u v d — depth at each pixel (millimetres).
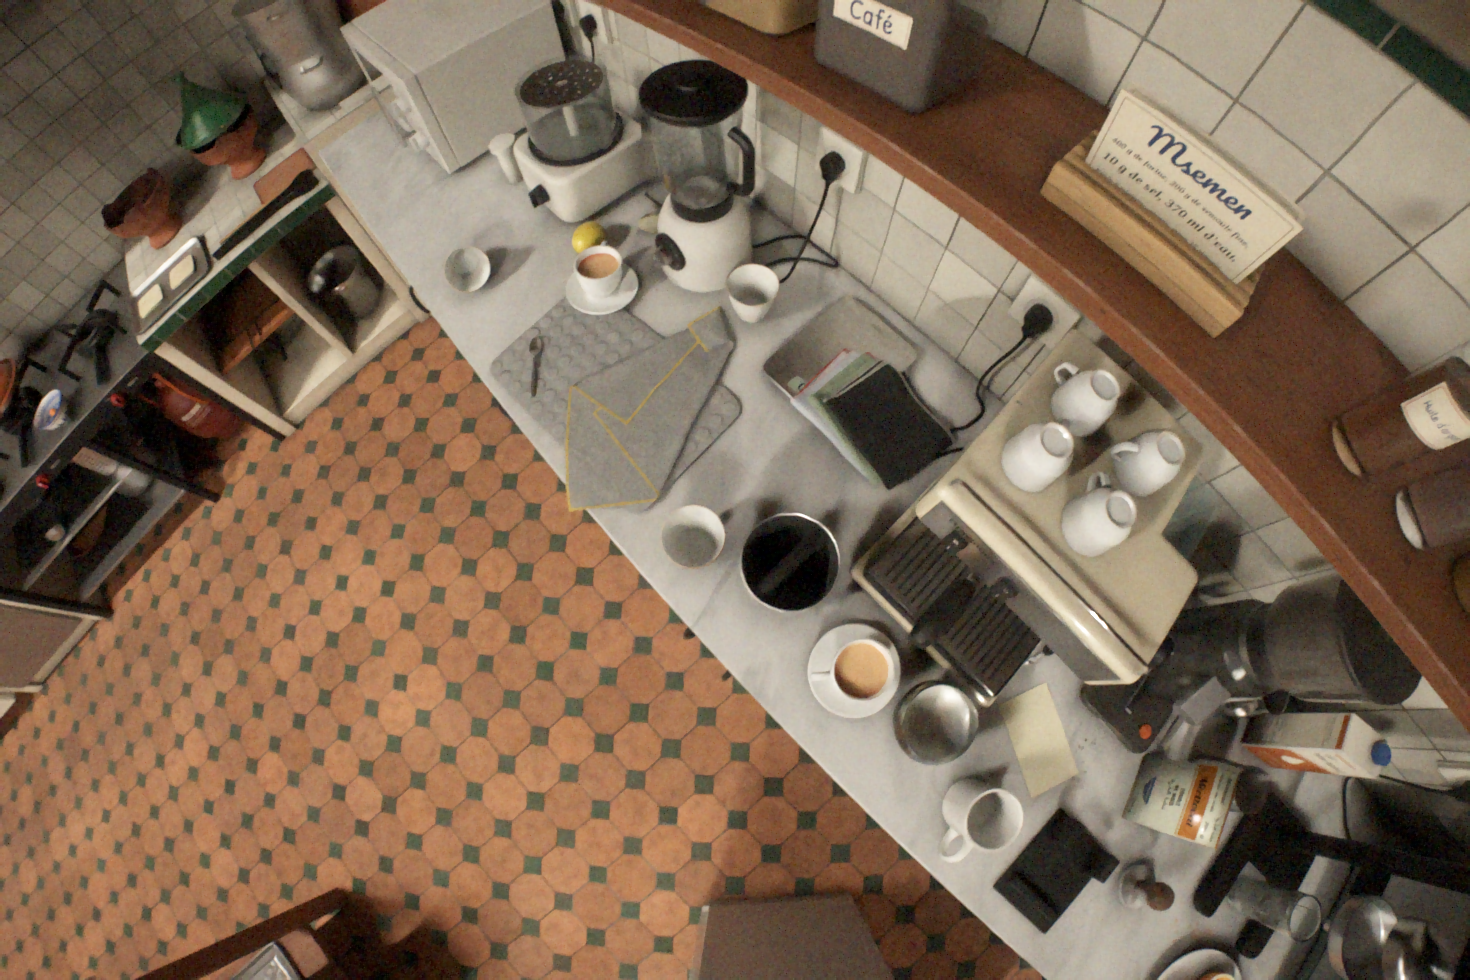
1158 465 461
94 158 1151
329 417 1930
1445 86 216
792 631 782
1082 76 450
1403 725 512
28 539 1275
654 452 877
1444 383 222
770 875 1381
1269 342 350
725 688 1583
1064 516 491
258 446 1893
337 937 1265
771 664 766
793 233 1041
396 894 1334
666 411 901
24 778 1351
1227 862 596
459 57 930
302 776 1456
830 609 792
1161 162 313
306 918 1135
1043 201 397
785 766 1497
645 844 1418
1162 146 303
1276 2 274
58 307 1307
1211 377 339
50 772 1373
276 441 1899
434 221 1087
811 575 789
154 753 1443
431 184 1132
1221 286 333
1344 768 512
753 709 1559
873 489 856
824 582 795
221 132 1234
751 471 870
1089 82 449
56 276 1249
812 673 705
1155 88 401
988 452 523
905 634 776
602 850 1410
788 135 862
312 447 1885
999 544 494
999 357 843
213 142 1252
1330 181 323
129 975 1125
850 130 441
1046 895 620
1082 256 377
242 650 1602
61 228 1184
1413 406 245
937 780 699
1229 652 529
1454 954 356
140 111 1181
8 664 1306
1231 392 334
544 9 972
